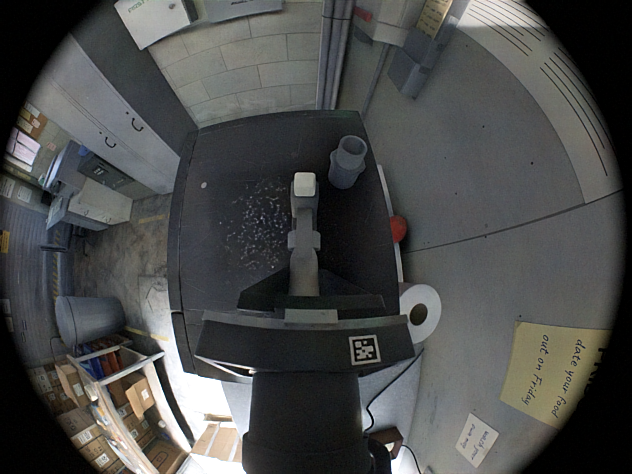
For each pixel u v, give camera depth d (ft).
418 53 0.676
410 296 0.848
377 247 0.760
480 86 0.448
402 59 0.822
